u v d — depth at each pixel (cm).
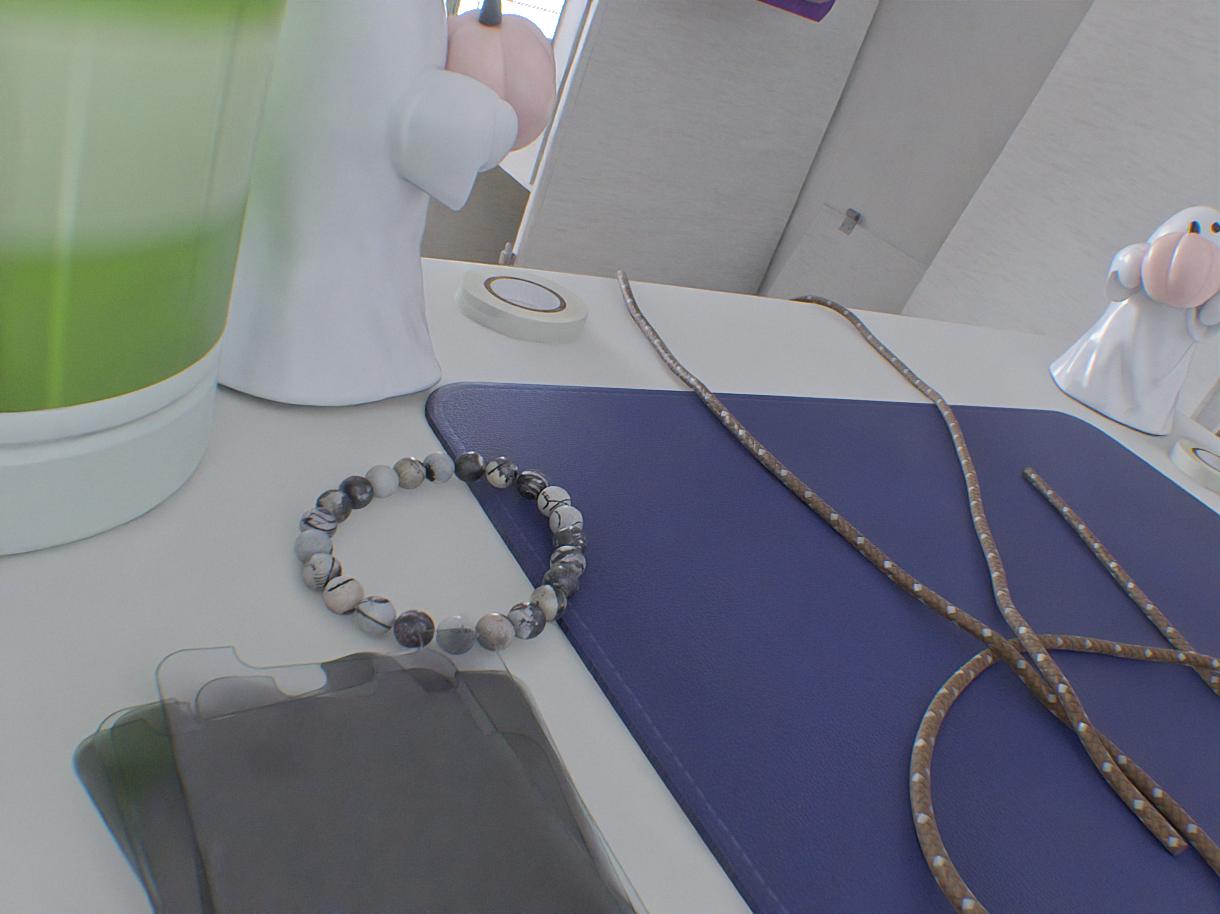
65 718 15.0
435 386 29.1
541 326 34.0
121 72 14.0
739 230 166.4
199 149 16.2
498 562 22.7
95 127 14.2
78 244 15.1
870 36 155.0
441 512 23.7
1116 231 101.7
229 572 19.4
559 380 32.2
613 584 22.9
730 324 42.7
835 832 18.1
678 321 40.9
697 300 44.2
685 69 143.2
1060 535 33.8
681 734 19.2
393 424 26.5
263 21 16.4
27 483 16.8
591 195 148.7
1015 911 17.5
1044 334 106.8
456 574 21.8
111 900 12.7
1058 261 106.6
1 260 14.4
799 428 34.5
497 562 22.7
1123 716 24.7
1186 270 44.2
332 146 23.0
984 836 19.1
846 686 22.3
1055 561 31.8
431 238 208.7
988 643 24.7
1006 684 24.4
